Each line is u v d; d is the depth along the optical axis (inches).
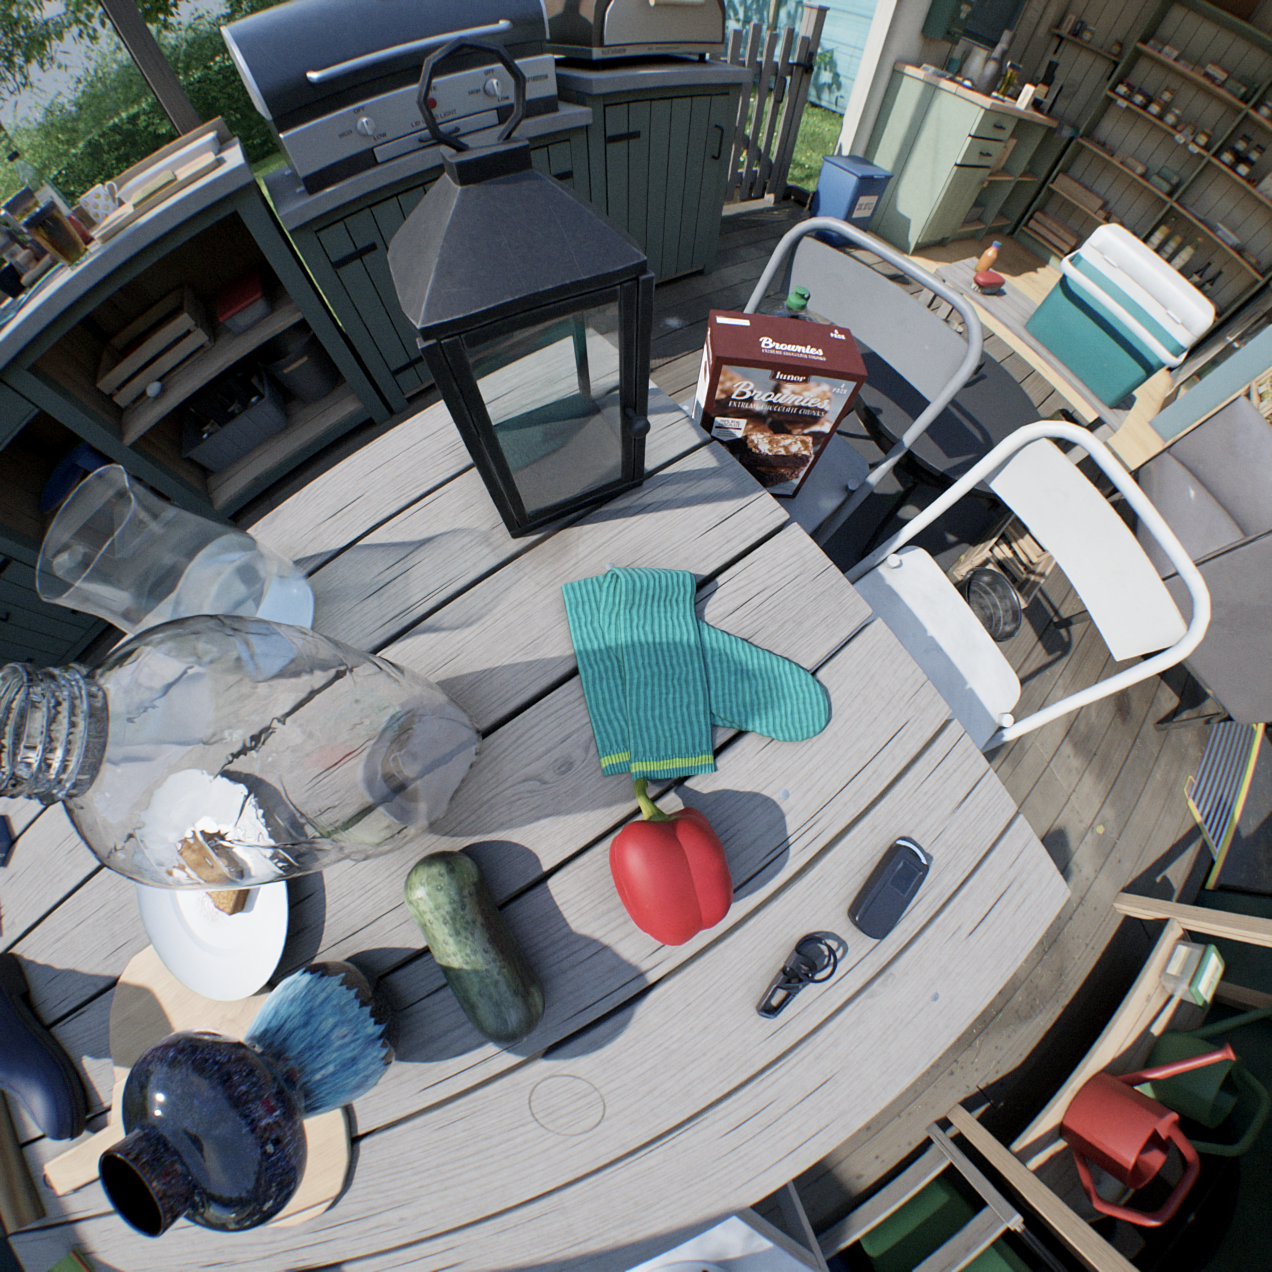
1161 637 14.61
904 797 11.54
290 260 29.54
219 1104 3.63
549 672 12.86
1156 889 31.75
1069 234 69.96
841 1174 24.46
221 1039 4.70
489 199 5.93
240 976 8.85
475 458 10.16
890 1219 19.47
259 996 8.92
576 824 11.46
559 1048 9.32
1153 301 20.97
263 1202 3.01
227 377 47.26
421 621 13.75
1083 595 18.64
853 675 12.81
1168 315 20.47
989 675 23.95
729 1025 9.49
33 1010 7.17
